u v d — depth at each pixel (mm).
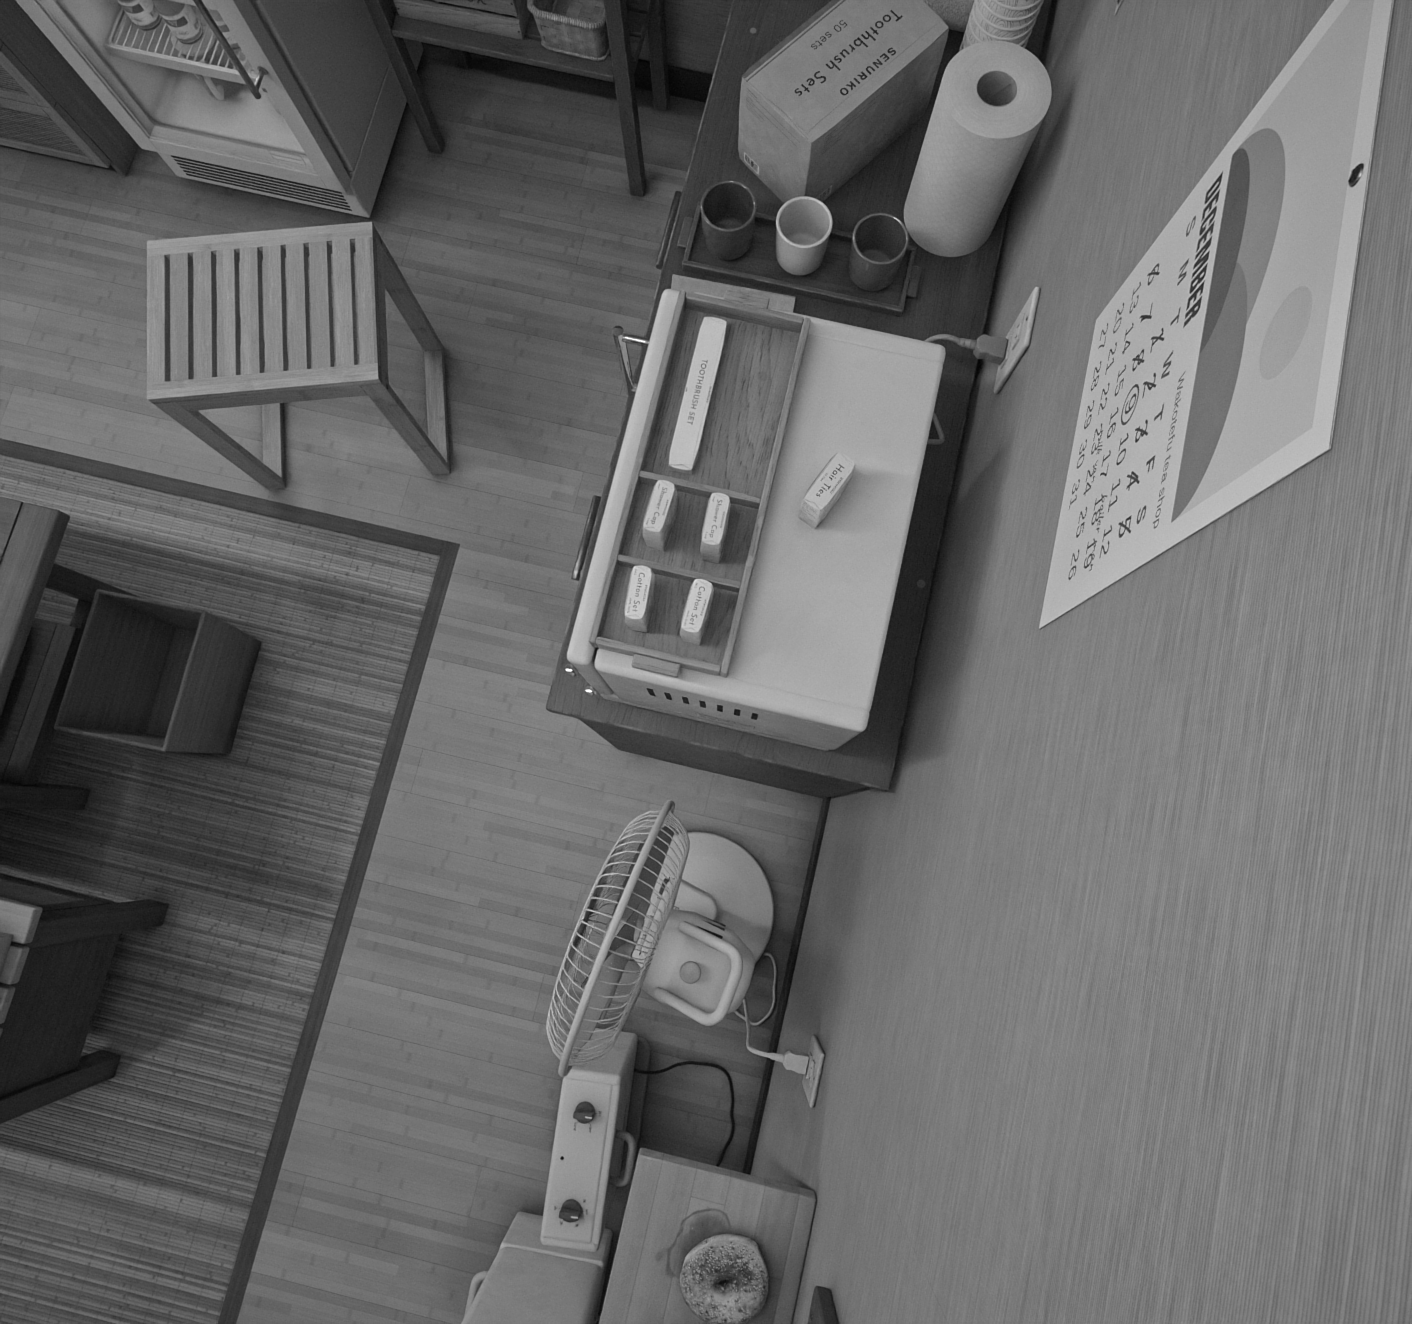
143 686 2017
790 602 935
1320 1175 302
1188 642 483
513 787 2039
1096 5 1101
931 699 1126
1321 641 368
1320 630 371
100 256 2236
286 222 2249
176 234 2244
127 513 2137
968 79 1105
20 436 2166
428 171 2270
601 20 1812
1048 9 1382
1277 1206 319
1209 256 571
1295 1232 307
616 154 2276
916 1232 706
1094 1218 442
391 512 2136
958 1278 598
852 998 1188
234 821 2029
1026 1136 543
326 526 2131
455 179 2266
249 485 2147
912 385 971
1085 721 602
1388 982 292
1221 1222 347
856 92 1192
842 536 946
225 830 2027
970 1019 695
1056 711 663
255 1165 1921
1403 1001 284
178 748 1837
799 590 937
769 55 1200
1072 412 800
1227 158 579
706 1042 1957
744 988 1214
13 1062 1649
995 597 922
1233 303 521
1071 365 839
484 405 2176
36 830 2026
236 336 1714
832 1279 943
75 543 2126
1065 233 986
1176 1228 374
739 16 1380
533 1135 1929
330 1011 1967
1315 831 345
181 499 2142
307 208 2255
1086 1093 480
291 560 2119
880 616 933
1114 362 711
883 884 1158
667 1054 1953
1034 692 724
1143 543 570
